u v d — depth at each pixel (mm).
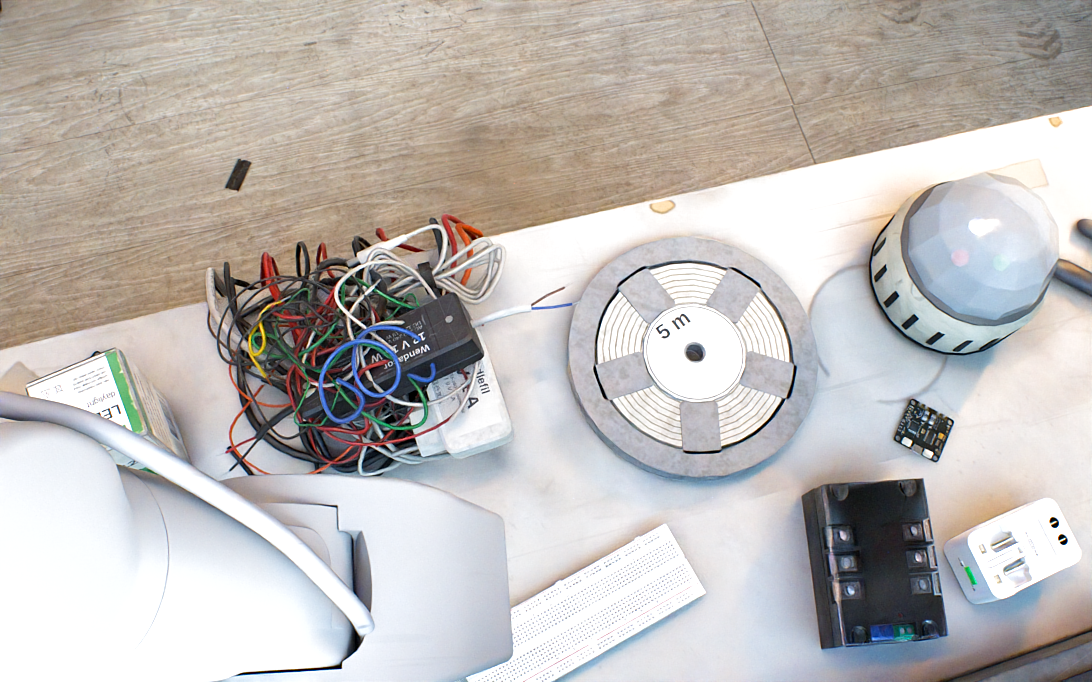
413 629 389
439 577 403
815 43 1603
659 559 703
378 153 1492
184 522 306
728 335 752
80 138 1471
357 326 705
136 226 1433
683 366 742
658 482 730
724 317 756
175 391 729
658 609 693
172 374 733
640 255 768
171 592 293
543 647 680
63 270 1405
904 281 733
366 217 1459
